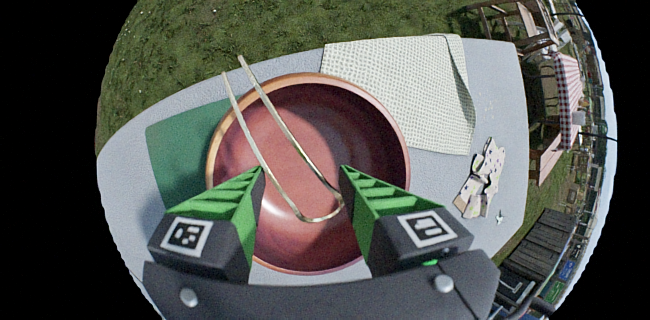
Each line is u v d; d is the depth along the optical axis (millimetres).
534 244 2004
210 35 794
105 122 479
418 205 98
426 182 412
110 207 149
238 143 253
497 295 1603
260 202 111
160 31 650
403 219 77
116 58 442
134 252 184
